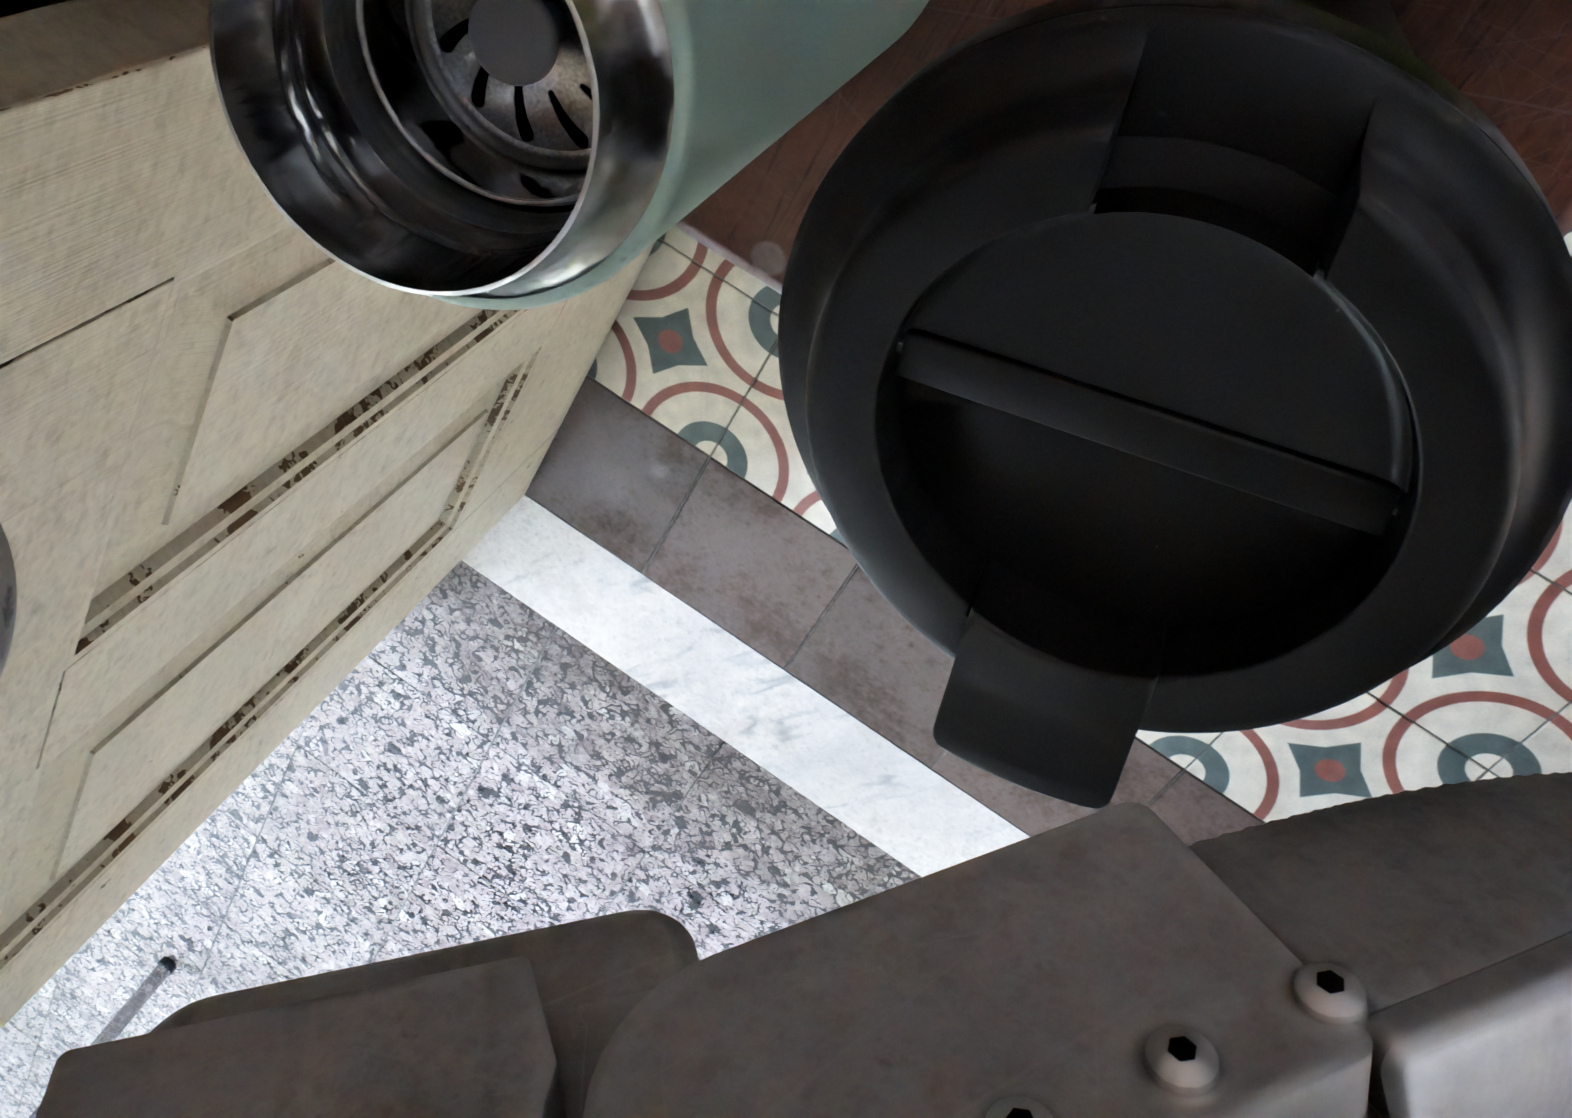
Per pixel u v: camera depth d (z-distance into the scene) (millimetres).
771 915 1717
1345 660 139
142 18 455
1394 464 135
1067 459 152
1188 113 137
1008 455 155
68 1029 2532
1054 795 154
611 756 1712
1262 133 136
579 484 1557
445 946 1997
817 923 54
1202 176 139
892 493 153
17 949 877
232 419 683
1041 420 148
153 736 876
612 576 1593
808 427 153
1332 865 56
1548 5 268
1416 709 1284
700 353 1426
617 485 1537
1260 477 141
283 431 758
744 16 188
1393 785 1324
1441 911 53
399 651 1782
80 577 620
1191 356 139
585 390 1501
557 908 1868
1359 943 52
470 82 220
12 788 698
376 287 755
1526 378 133
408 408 935
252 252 613
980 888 55
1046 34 140
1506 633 1223
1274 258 132
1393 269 123
